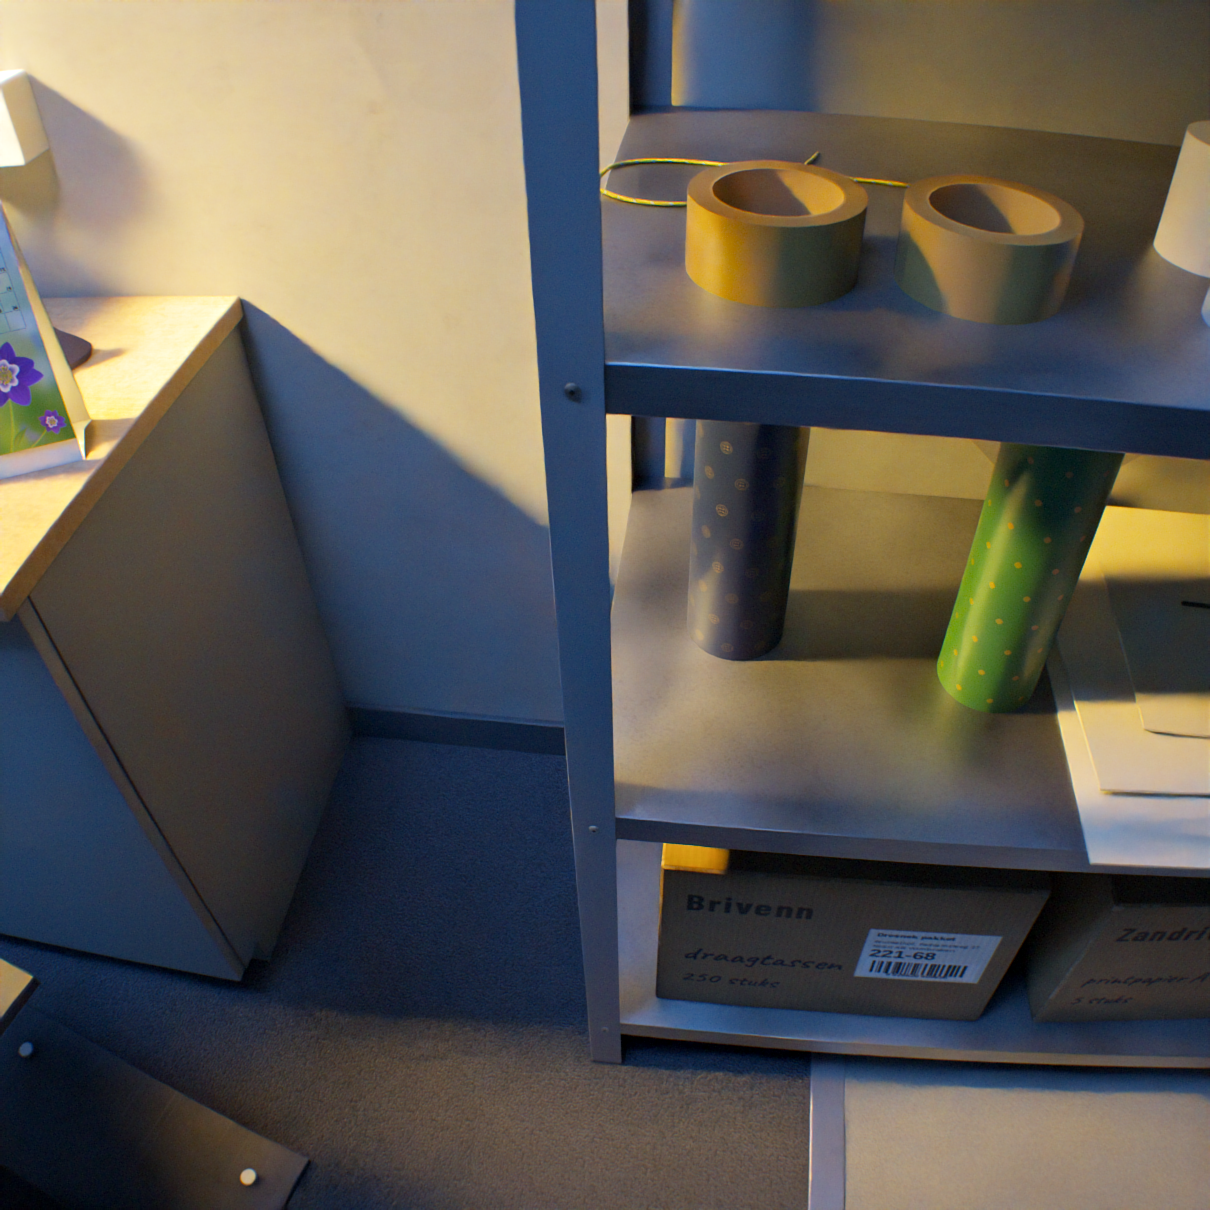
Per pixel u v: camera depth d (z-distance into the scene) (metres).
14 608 0.705
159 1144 1.050
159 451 0.913
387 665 1.405
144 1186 1.014
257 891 1.192
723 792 0.801
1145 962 0.936
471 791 1.435
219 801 1.083
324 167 0.916
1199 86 0.760
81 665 0.812
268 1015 1.185
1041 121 0.804
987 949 0.934
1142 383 0.496
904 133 0.778
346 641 1.381
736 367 0.505
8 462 0.787
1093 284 0.579
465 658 1.373
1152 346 0.525
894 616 0.941
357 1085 1.122
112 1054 1.127
